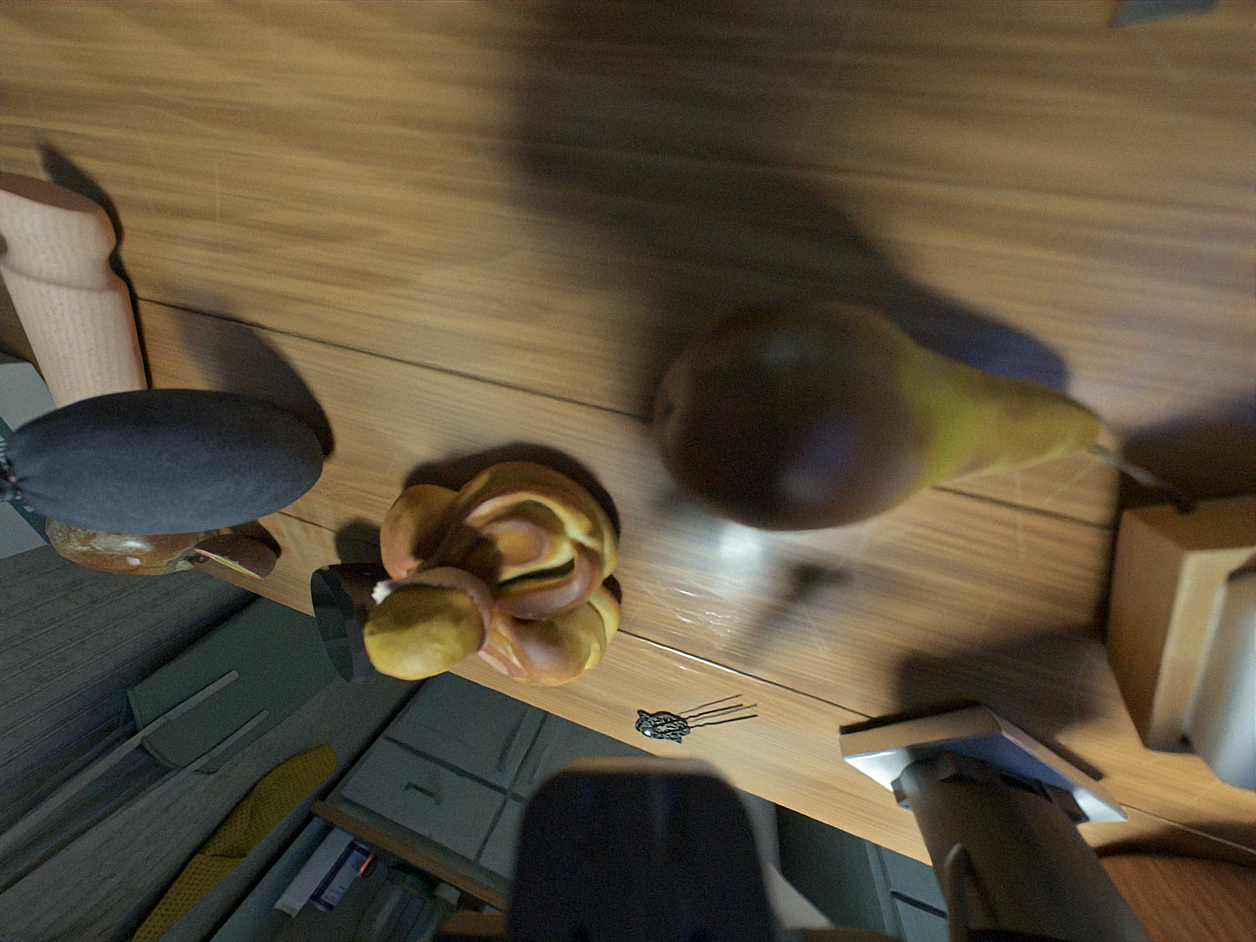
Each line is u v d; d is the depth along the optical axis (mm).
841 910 825
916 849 246
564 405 153
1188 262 86
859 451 64
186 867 623
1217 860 172
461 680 1213
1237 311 87
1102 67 76
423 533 164
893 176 92
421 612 128
